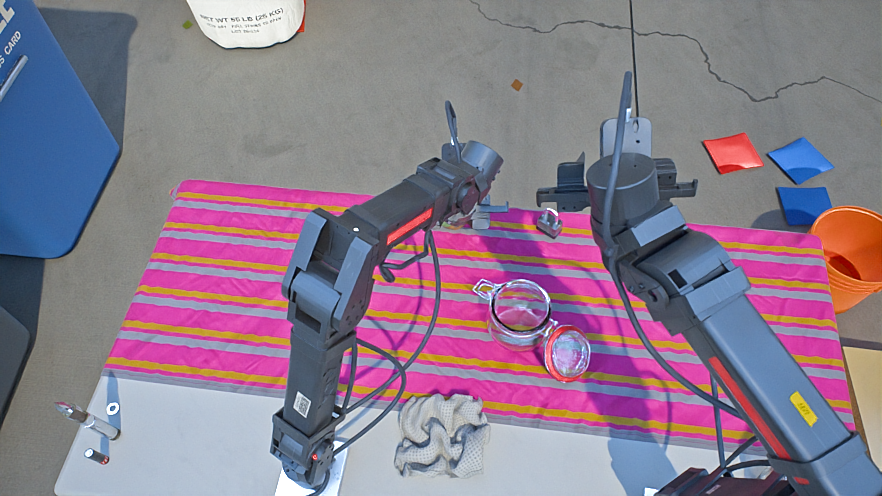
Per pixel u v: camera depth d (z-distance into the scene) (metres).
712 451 0.975
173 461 0.997
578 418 1.007
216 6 2.326
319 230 0.696
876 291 1.717
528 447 0.988
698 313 0.532
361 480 0.972
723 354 0.535
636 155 0.593
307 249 0.705
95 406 1.046
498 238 1.179
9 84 1.698
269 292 1.140
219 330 1.106
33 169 1.844
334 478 0.958
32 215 1.866
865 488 0.505
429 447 0.946
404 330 1.093
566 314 1.097
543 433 0.998
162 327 1.113
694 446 0.979
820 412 0.521
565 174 0.714
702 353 0.563
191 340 1.098
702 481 0.770
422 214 0.802
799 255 1.138
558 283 1.128
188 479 0.983
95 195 2.148
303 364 0.771
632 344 1.065
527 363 1.056
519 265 1.149
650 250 0.590
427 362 1.063
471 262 1.155
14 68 1.717
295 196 1.243
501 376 1.046
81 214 2.087
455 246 1.174
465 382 1.043
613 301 1.106
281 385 1.052
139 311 1.129
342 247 0.710
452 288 1.130
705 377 1.033
